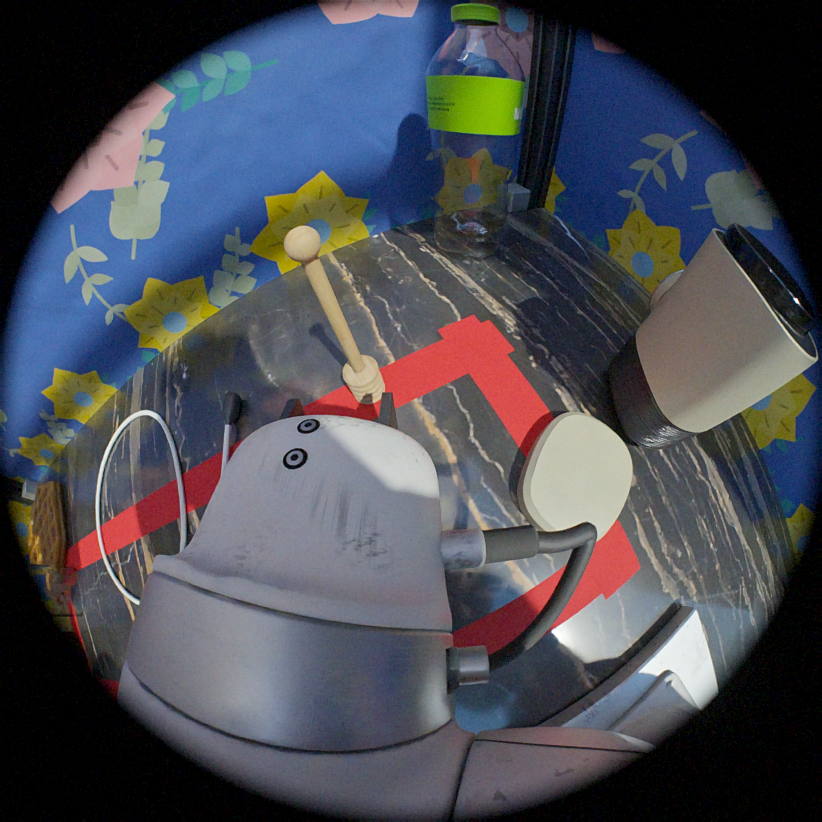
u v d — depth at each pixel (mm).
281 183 157
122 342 171
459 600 117
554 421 140
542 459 130
